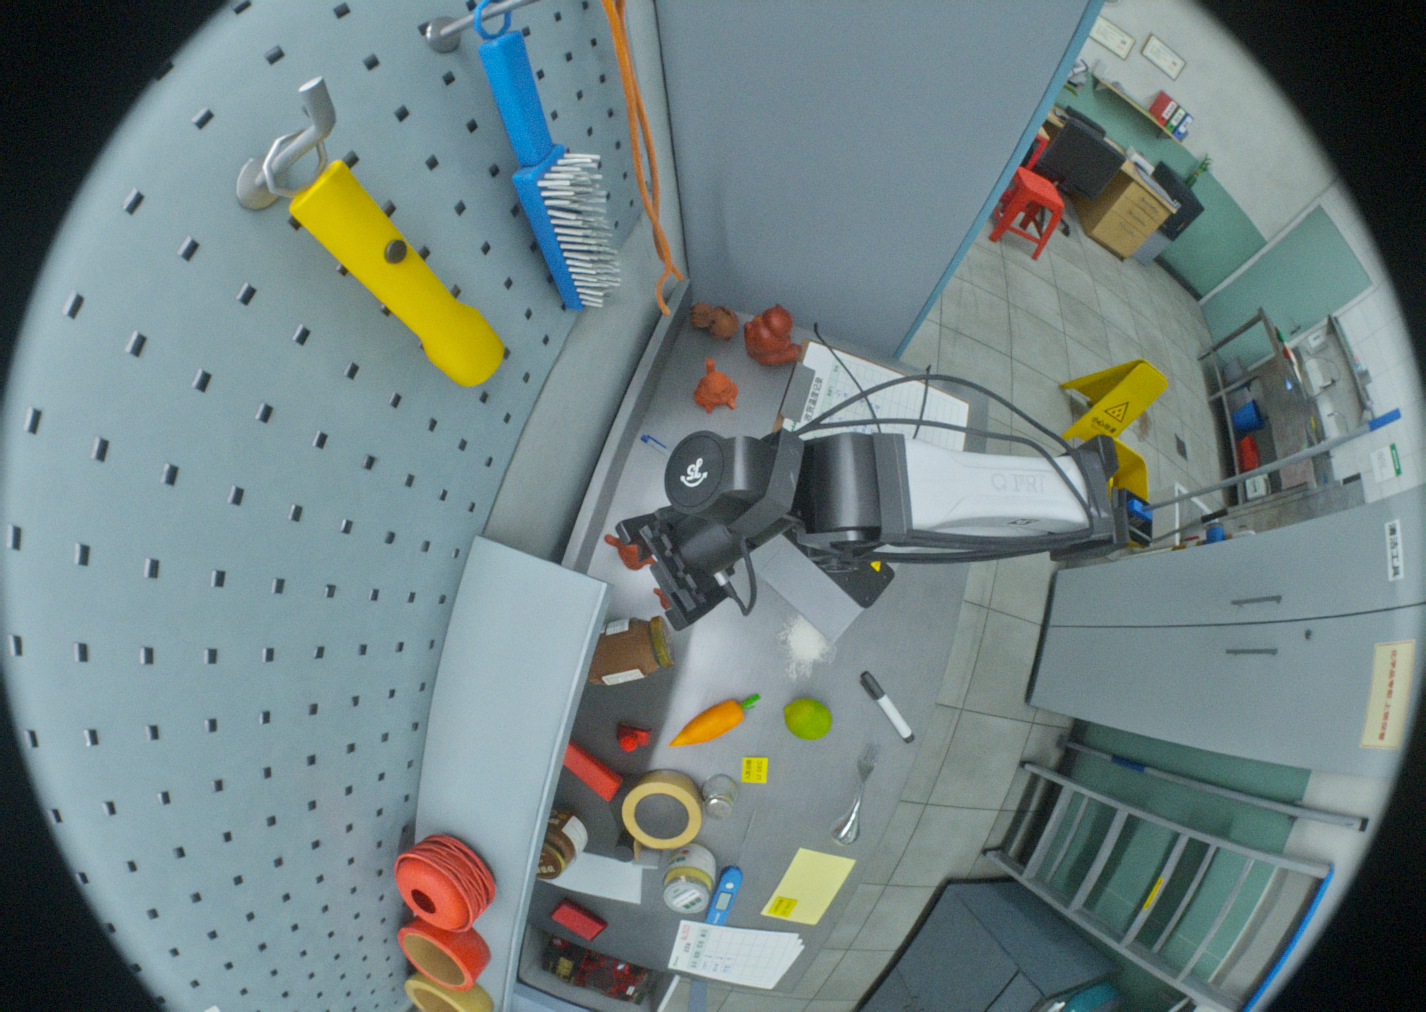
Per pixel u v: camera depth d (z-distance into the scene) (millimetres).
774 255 587
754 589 330
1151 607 792
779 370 640
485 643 307
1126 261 1709
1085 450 242
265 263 78
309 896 127
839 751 545
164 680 62
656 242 398
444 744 293
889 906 1195
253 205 54
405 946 208
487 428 296
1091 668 990
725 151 405
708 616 583
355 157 88
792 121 333
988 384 1531
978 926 835
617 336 525
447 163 141
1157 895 395
